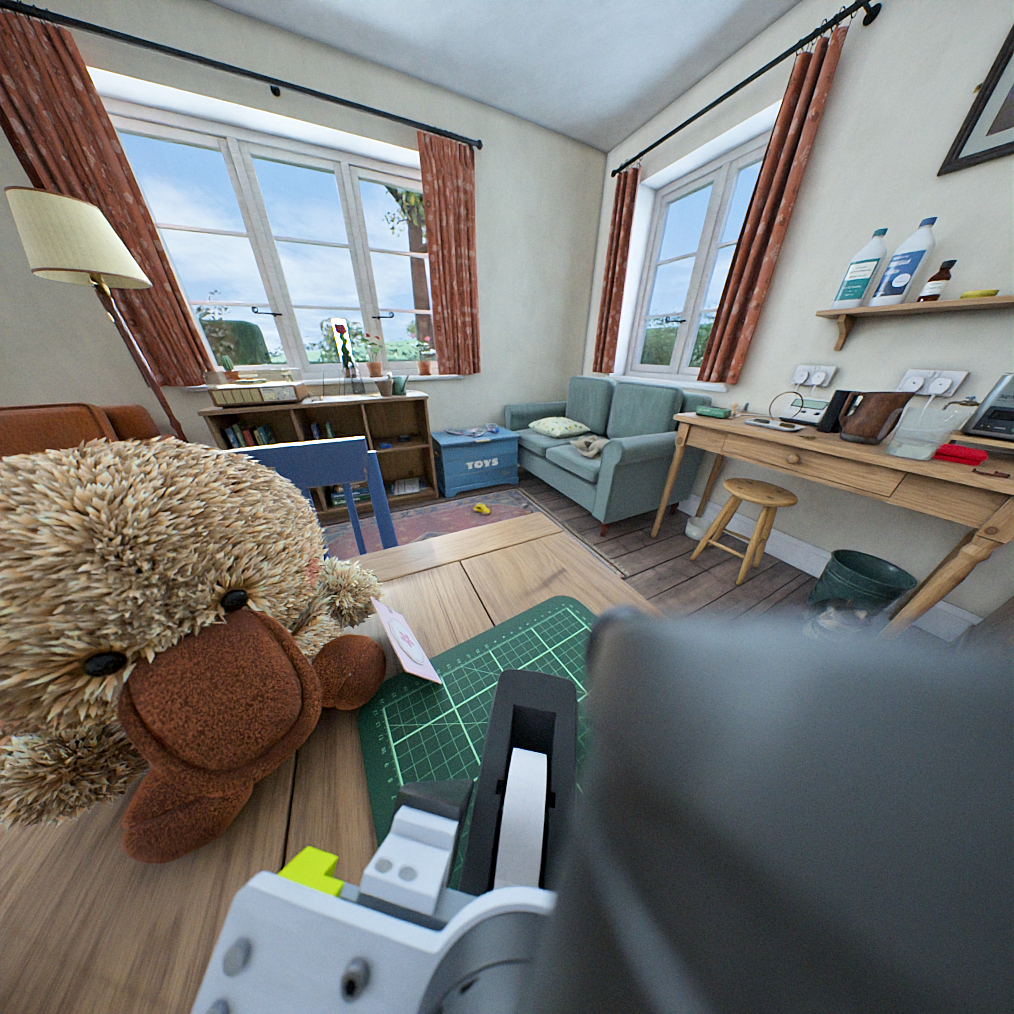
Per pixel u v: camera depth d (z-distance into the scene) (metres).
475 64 1.360
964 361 0.952
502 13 1.144
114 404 1.485
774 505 1.203
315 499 2.051
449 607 0.318
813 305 1.260
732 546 1.703
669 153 1.631
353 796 0.175
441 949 0.064
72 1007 0.110
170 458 0.141
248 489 0.158
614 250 2.013
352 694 0.199
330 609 0.240
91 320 1.322
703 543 1.504
